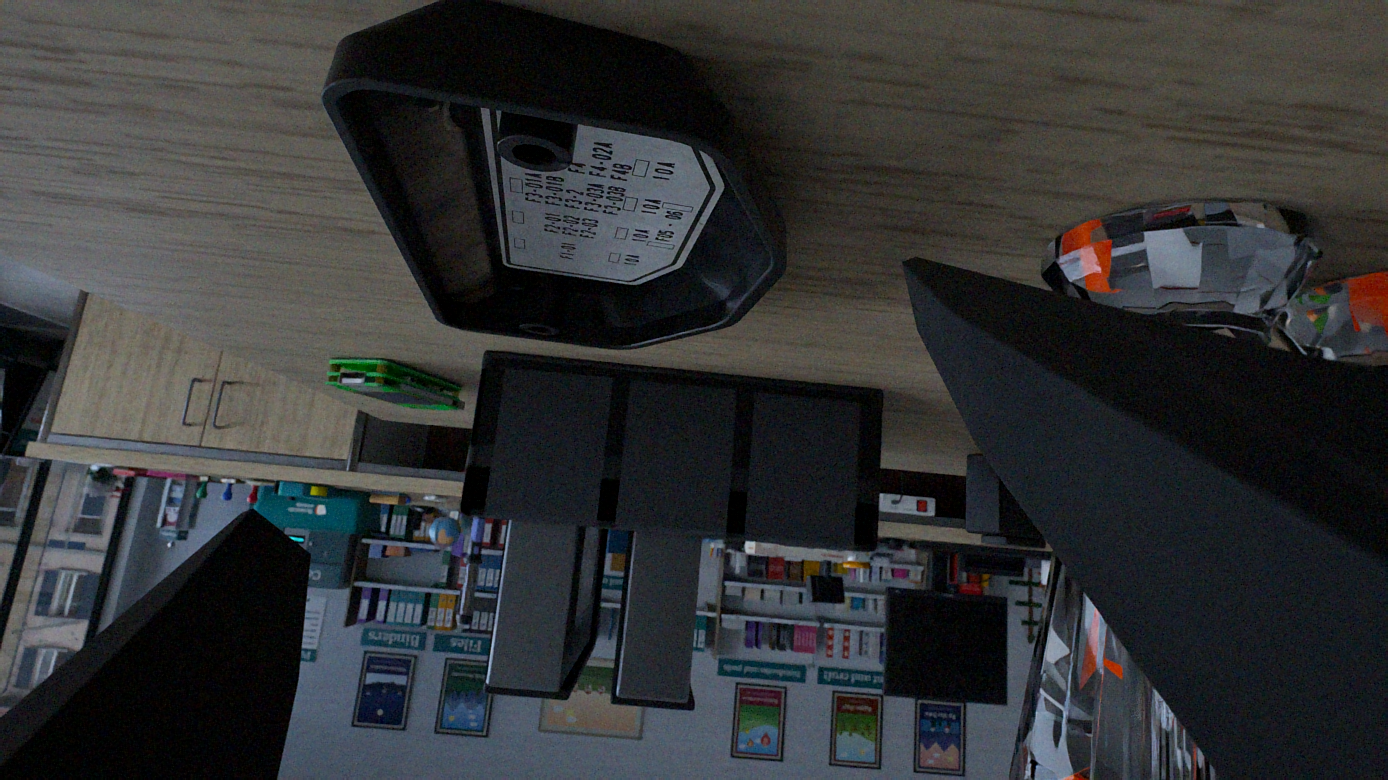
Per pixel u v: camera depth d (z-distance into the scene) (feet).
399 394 1.124
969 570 8.623
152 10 0.343
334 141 0.450
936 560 9.368
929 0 0.294
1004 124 0.371
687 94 0.315
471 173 0.450
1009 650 26.046
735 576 25.920
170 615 0.245
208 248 0.666
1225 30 0.295
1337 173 0.387
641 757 24.675
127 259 0.720
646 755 24.697
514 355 0.958
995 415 0.223
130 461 7.244
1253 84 0.325
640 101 0.309
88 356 7.478
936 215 0.475
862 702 25.388
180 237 0.644
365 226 0.581
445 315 0.630
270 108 0.419
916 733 25.251
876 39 0.318
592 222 0.511
